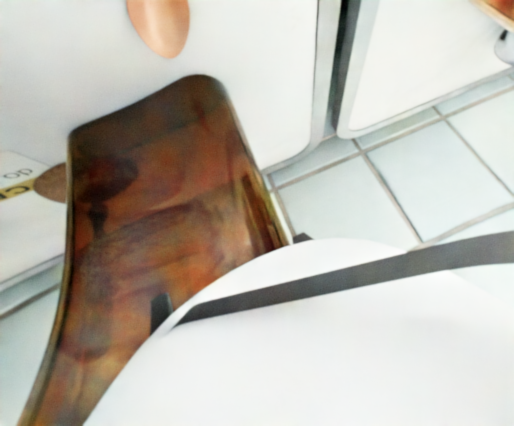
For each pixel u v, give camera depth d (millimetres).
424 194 293
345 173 311
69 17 110
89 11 111
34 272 273
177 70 150
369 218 286
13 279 267
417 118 338
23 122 140
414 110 324
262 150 262
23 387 254
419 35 212
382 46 205
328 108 283
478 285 251
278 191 309
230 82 173
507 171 298
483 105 339
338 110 260
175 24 125
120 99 151
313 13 155
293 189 307
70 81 131
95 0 109
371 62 216
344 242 56
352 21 177
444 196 290
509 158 304
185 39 128
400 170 308
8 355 264
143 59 137
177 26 126
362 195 298
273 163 296
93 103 146
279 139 258
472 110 337
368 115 292
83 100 142
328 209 294
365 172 310
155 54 137
